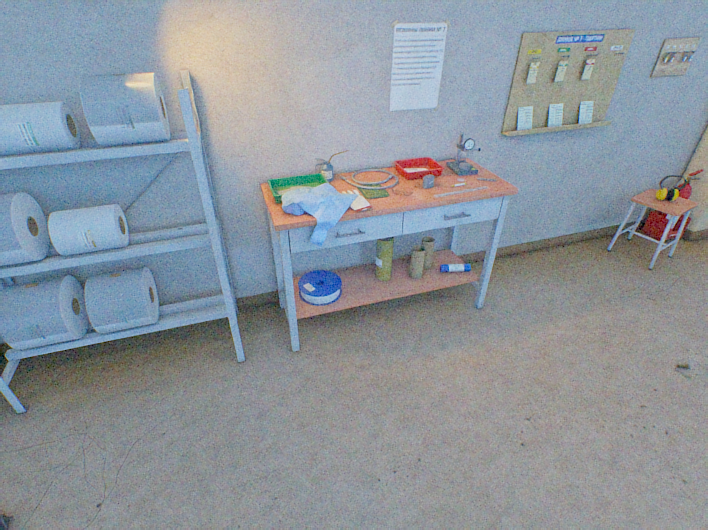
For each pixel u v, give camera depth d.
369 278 2.512
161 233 1.971
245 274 2.482
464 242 2.910
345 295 2.372
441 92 2.237
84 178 1.914
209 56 1.804
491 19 2.104
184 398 2.033
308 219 1.835
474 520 1.561
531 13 2.153
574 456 1.774
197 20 1.720
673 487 1.663
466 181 2.198
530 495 1.638
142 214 2.090
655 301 2.658
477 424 1.907
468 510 1.591
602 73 2.480
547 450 1.798
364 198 2.020
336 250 2.597
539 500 1.621
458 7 2.021
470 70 2.220
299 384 2.104
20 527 1.545
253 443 1.830
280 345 2.336
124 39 1.678
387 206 1.944
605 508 1.596
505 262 3.045
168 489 1.661
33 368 2.198
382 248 2.358
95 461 1.761
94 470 1.728
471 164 2.413
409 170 2.305
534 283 2.826
